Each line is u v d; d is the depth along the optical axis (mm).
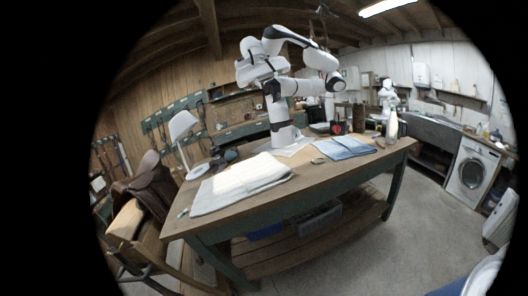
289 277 843
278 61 384
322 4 388
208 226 334
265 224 500
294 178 489
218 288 587
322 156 620
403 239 932
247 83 385
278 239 907
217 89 1735
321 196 568
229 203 388
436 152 1661
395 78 1818
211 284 577
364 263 855
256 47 341
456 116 1059
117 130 749
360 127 869
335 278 798
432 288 454
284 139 741
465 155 852
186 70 1236
